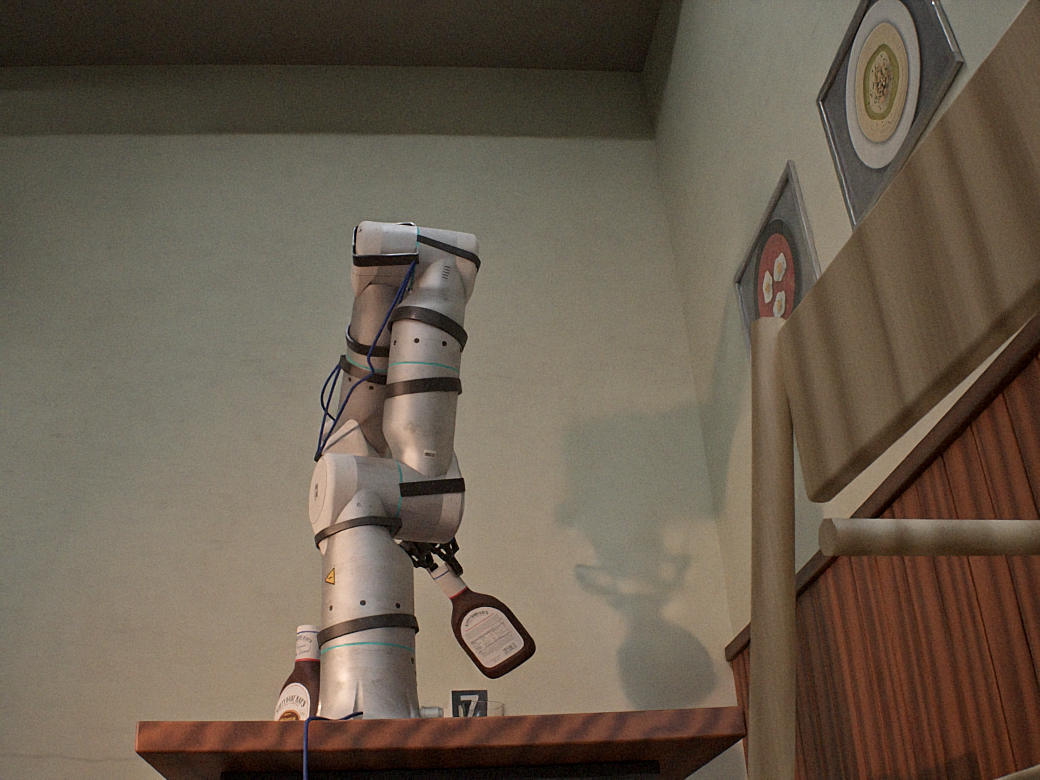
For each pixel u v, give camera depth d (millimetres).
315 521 1603
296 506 2643
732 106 2564
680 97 3023
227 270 2958
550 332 2952
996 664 1406
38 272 2902
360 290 1771
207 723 1291
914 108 1650
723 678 2527
